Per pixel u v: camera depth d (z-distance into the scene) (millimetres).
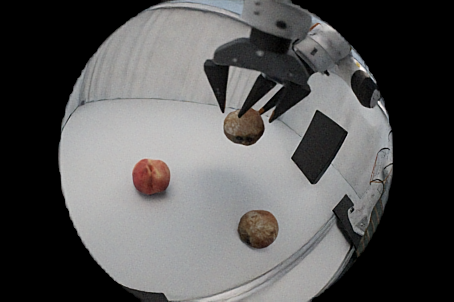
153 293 106
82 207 173
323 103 1022
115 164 337
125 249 178
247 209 384
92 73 446
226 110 1074
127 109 628
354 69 135
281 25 82
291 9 56
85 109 484
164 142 508
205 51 793
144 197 303
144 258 185
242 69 996
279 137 974
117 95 714
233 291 163
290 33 95
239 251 272
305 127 1217
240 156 598
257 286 178
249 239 282
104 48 359
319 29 121
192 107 906
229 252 264
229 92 1087
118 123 501
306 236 344
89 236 132
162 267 187
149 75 739
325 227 350
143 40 545
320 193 565
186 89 938
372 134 597
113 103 641
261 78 236
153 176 283
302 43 172
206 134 658
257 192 453
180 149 506
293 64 158
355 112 738
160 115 677
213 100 1092
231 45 154
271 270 215
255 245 273
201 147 560
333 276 175
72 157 242
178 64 790
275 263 257
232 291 163
